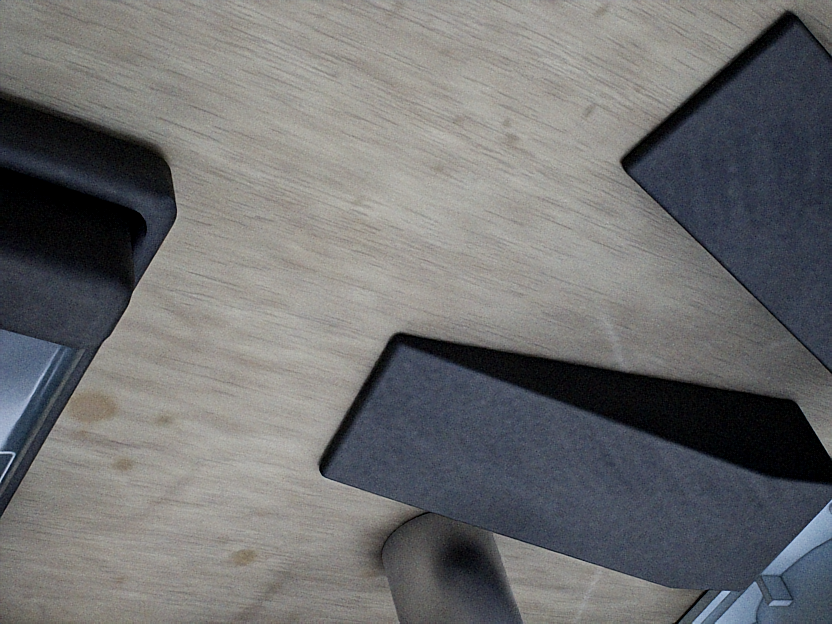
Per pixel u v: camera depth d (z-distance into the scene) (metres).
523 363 0.283
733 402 0.313
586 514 0.301
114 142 0.213
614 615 0.388
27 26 0.197
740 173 0.250
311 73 0.218
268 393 0.274
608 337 0.290
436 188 0.244
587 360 0.294
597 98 0.238
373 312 0.265
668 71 0.238
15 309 0.193
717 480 0.294
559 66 0.231
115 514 0.291
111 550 0.300
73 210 0.202
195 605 0.326
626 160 0.249
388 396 0.277
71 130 0.208
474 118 0.234
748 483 0.294
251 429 0.281
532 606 0.371
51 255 0.192
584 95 0.237
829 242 0.260
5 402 0.209
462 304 0.270
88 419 0.265
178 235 0.236
